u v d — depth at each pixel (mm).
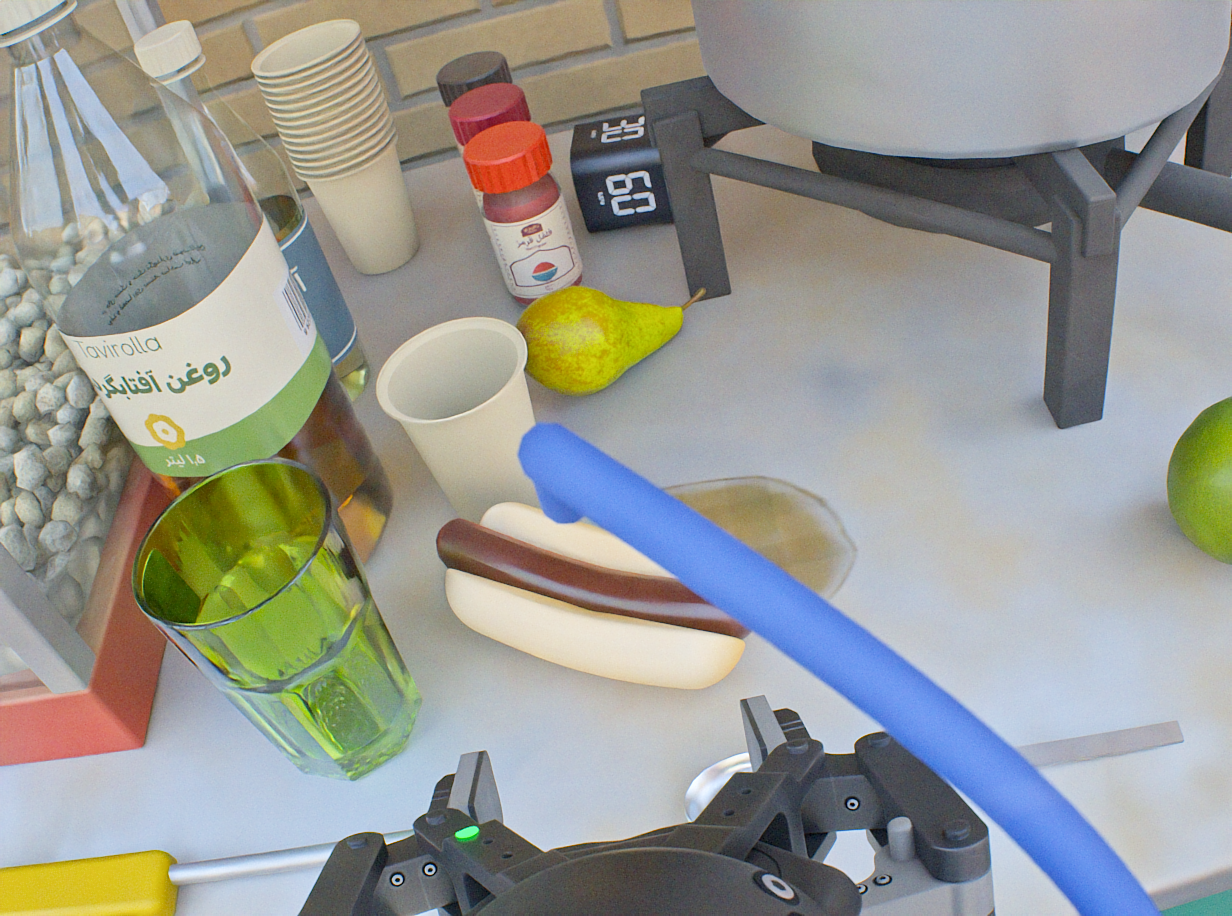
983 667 421
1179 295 551
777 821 220
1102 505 464
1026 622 431
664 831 221
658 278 656
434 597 510
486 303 675
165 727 484
